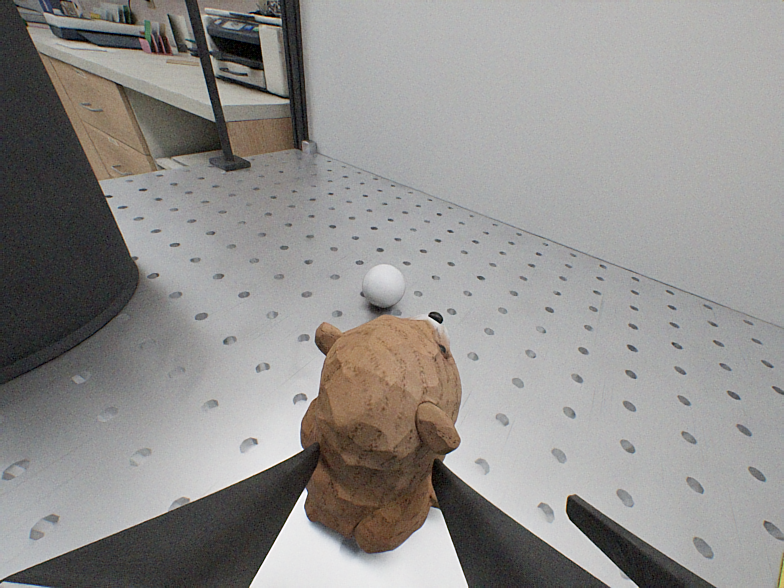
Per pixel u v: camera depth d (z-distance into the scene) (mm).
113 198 468
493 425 257
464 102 526
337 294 362
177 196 500
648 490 232
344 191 611
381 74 586
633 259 497
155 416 226
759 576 199
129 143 1103
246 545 67
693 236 439
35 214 209
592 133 447
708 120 376
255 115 764
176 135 1110
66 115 243
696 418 291
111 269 282
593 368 324
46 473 191
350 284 380
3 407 217
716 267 442
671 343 378
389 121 626
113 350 265
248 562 70
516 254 500
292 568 172
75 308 252
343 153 739
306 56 663
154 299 317
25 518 174
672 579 89
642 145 422
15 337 222
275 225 469
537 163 508
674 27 355
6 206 193
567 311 397
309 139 781
